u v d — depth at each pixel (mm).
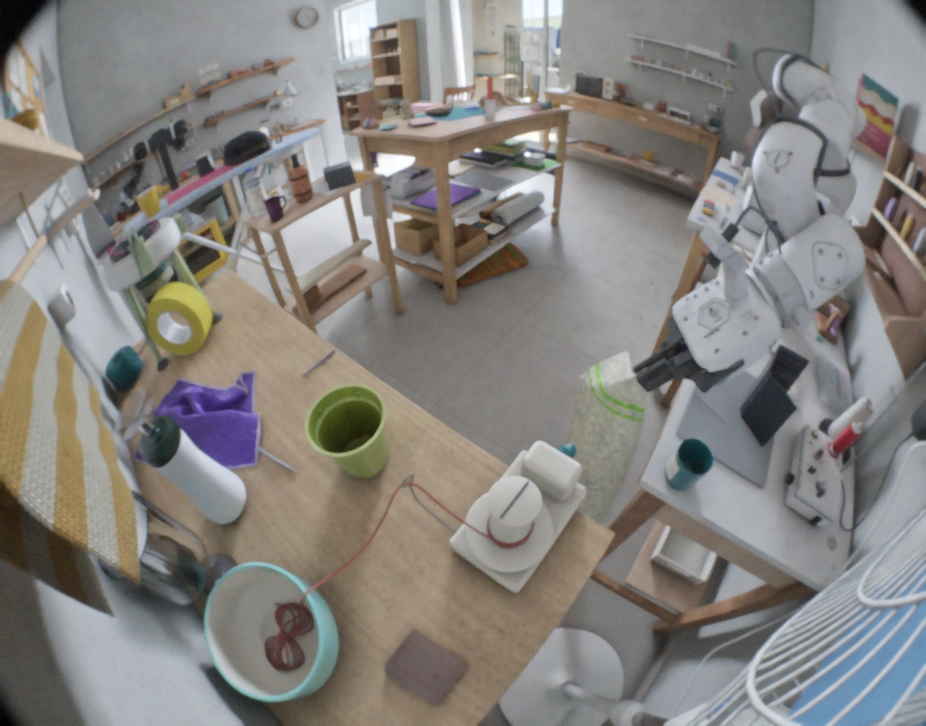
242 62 1785
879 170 464
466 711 265
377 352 1659
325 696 265
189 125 1790
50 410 96
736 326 297
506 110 1584
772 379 433
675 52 2026
